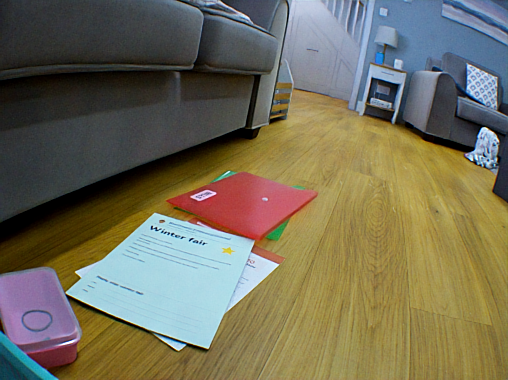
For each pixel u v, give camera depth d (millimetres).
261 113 1395
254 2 1246
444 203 1128
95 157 596
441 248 773
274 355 406
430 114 2569
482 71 2739
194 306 463
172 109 795
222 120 1092
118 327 400
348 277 604
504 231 962
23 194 454
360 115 3424
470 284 621
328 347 430
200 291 497
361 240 754
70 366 317
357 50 4901
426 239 812
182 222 684
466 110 2421
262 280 558
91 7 389
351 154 1574
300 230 754
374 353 424
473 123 2501
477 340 444
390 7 3355
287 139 1622
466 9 2956
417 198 1123
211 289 506
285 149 1429
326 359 408
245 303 496
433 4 3142
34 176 468
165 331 405
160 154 808
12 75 322
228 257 597
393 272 640
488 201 1284
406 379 375
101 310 413
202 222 706
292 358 404
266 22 1224
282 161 1249
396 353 425
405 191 1175
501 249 815
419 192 1197
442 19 3157
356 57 4937
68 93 490
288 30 5199
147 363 357
